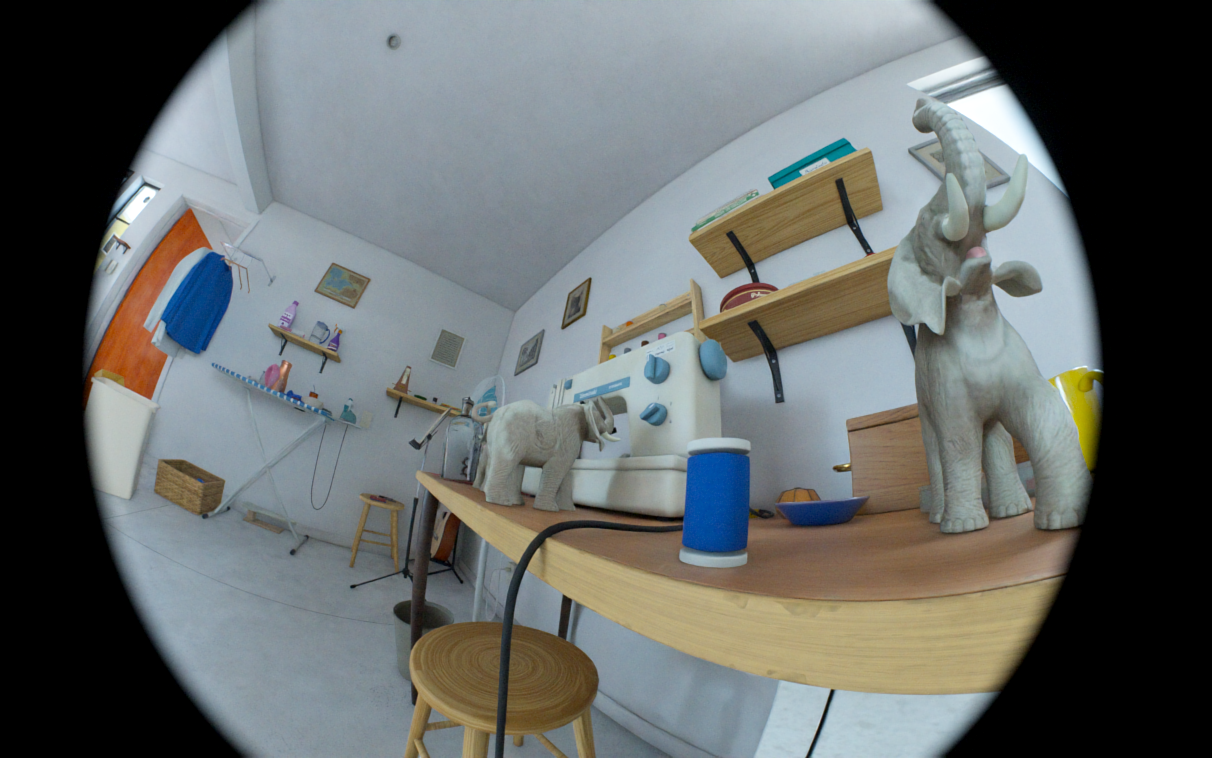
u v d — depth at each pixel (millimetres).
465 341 2262
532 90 862
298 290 1340
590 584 95
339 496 1354
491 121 1009
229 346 911
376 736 199
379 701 315
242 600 305
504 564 1273
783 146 723
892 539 78
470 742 150
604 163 1239
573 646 399
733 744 254
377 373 1733
